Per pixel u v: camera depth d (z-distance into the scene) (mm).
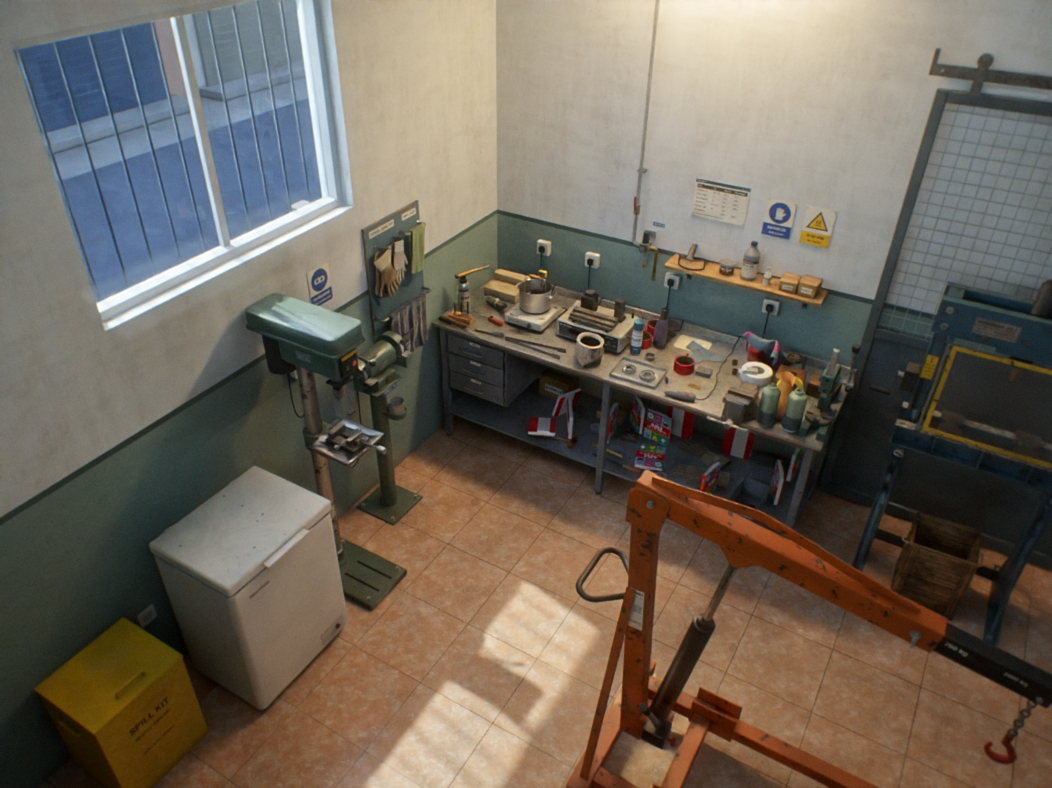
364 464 4726
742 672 3819
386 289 4243
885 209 3921
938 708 3665
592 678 3791
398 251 4269
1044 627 4038
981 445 3641
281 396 3920
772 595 4203
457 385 5019
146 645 3294
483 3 4360
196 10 2971
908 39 3527
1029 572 4336
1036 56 3321
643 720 3217
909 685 3763
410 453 5141
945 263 3898
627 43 4183
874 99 3711
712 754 3481
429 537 4542
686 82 4123
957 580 3936
